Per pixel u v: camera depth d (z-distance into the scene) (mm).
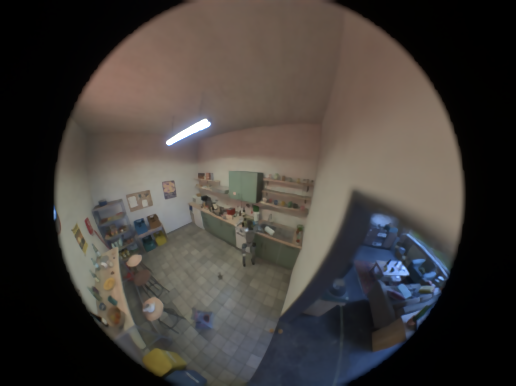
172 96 750
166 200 2517
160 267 1507
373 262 1716
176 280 1384
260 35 227
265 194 2401
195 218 3247
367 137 265
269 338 718
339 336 501
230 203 3013
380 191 202
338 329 623
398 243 1772
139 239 1654
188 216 3351
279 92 895
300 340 633
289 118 1531
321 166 1317
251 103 1174
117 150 1005
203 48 275
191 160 3083
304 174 1891
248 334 773
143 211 1878
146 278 758
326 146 1074
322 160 1282
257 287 1602
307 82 651
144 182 1834
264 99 1066
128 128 988
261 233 2029
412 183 85
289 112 1331
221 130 2301
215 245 2617
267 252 2089
